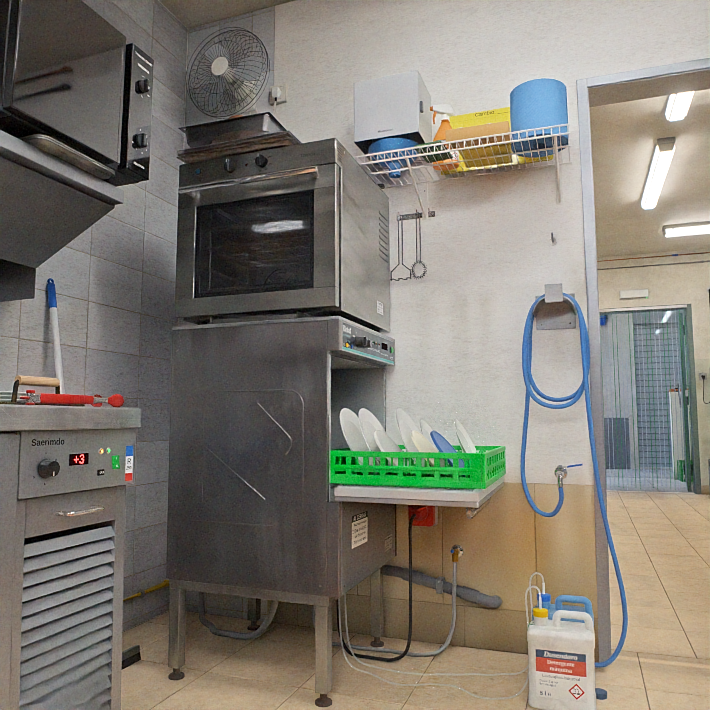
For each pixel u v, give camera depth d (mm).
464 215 2409
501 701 1814
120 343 2471
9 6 1411
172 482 2034
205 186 2025
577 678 1730
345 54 2661
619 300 7154
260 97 2794
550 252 2281
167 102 2811
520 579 2210
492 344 2324
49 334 2136
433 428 2373
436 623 2299
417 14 2560
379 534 2166
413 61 2546
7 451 1038
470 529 2288
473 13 2473
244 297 2003
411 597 2110
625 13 2263
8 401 1325
